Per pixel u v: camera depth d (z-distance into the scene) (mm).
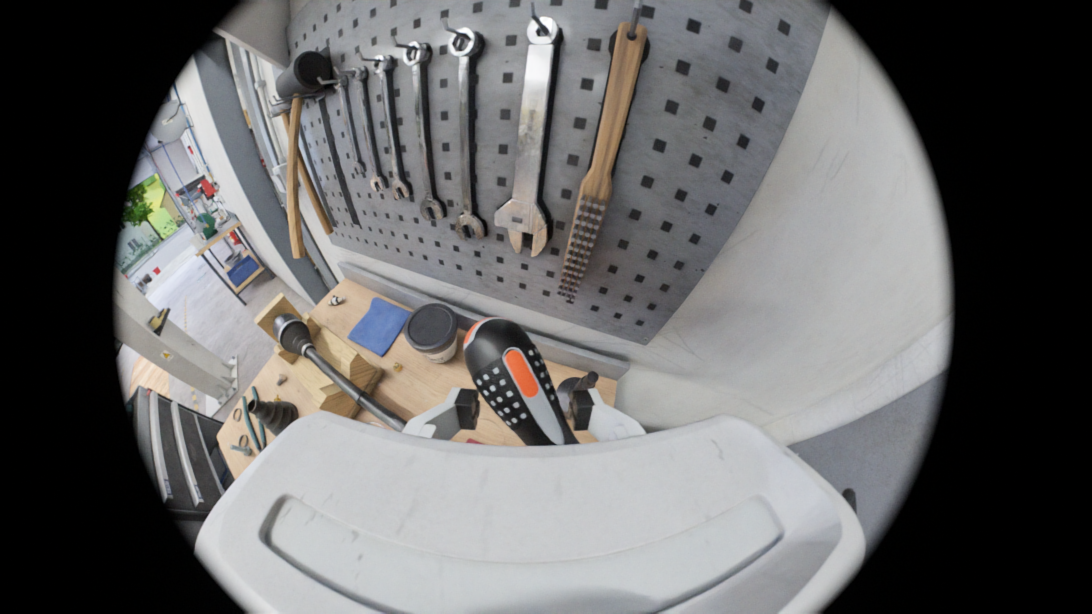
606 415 87
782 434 362
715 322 264
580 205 183
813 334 187
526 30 96
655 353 360
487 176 217
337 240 415
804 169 89
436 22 92
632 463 52
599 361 378
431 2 75
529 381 92
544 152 181
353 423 58
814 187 92
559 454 58
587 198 182
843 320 141
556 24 82
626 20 72
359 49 106
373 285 472
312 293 1145
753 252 175
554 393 98
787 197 117
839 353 172
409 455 51
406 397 339
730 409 426
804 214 114
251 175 464
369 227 339
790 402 320
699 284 236
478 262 319
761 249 167
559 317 350
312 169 263
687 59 79
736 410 421
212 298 1075
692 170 144
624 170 170
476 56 120
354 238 382
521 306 360
